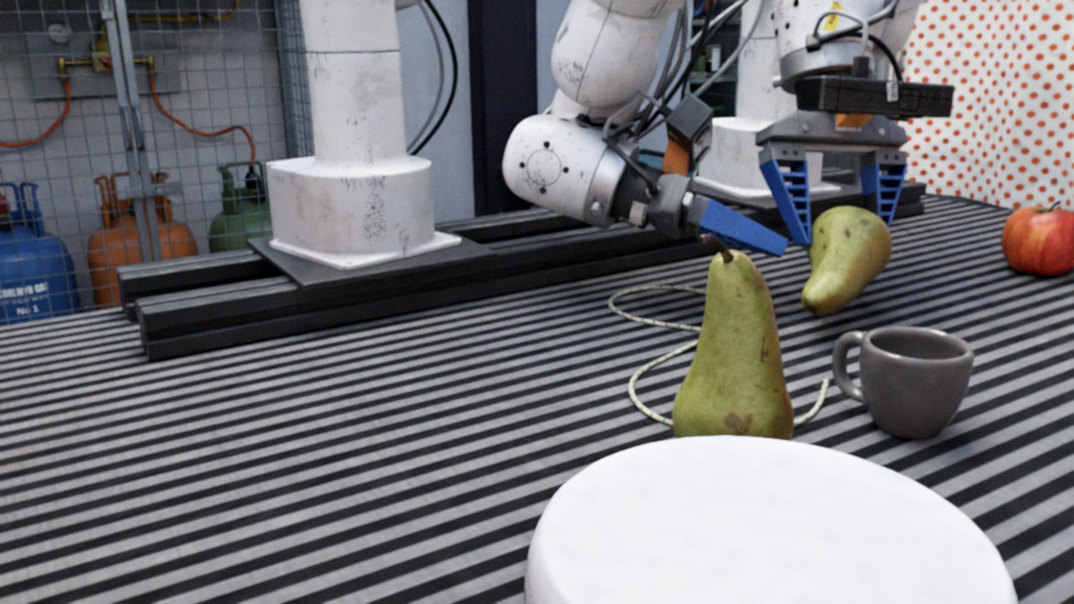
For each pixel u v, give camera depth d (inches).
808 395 23.65
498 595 15.64
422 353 26.91
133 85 89.45
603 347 27.23
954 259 36.39
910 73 48.86
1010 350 26.60
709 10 30.34
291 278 28.73
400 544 17.18
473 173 132.87
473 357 26.55
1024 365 25.47
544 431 21.78
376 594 15.71
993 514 17.97
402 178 29.77
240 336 27.64
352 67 28.86
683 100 27.35
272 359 26.58
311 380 25.01
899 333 22.14
